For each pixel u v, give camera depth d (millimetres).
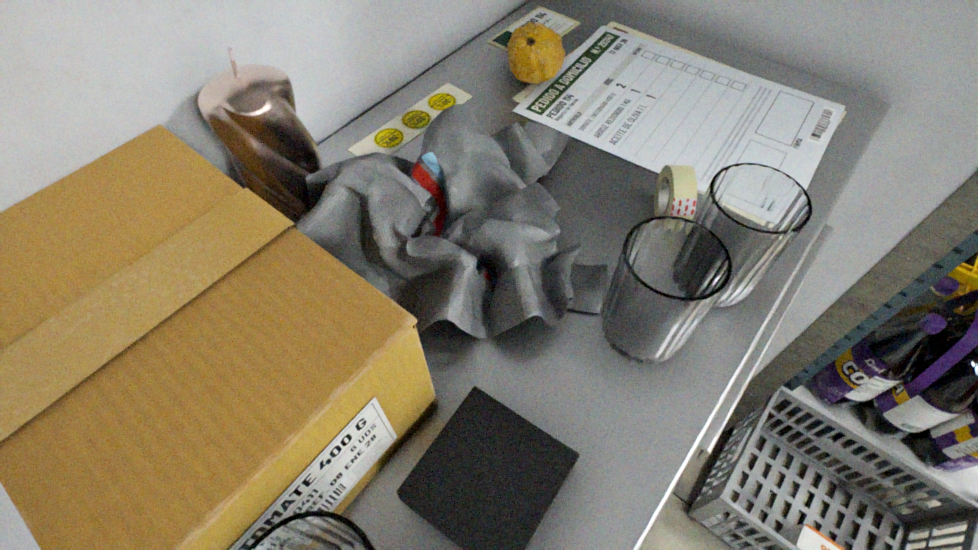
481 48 615
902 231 649
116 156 328
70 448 221
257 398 232
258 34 422
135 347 249
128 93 368
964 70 505
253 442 220
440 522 285
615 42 614
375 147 513
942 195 592
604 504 318
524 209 388
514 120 535
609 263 425
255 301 264
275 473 225
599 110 540
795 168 484
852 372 1004
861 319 776
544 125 510
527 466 301
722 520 1022
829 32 558
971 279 954
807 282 797
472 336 388
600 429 345
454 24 605
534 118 534
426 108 548
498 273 385
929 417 949
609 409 353
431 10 563
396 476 329
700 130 518
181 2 365
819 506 1123
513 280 351
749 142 507
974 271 1119
